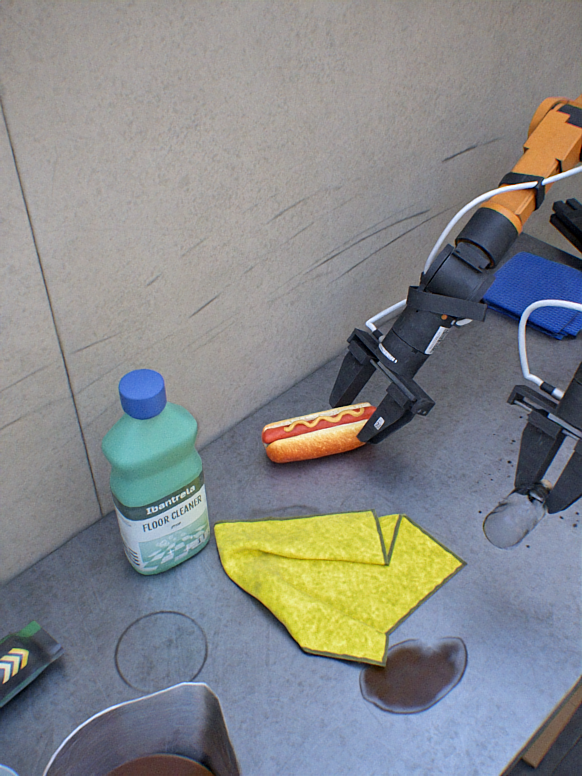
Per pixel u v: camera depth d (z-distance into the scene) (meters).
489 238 1.007
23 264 0.789
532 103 1.317
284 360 1.173
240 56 0.854
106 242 0.847
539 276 1.356
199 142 0.870
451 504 1.043
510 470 1.081
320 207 1.065
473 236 1.010
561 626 0.921
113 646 0.909
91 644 0.911
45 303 0.829
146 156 0.830
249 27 0.844
